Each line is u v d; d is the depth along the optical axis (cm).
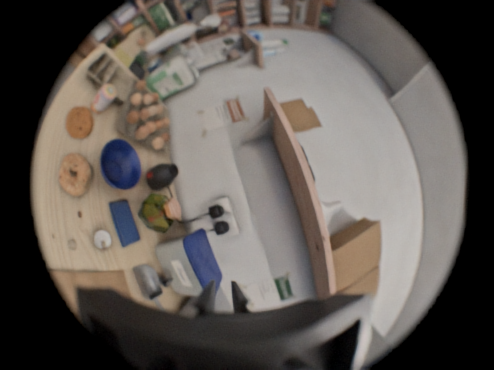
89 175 12.9
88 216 12.0
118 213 20.3
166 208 28.7
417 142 35.1
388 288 33.3
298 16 48.0
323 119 51.1
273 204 48.9
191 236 32.0
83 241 8.7
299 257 45.3
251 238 48.0
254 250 47.3
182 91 60.9
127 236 20.8
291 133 32.0
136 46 24.9
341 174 47.6
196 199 51.8
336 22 42.3
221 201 47.1
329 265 26.9
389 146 45.9
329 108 51.5
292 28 64.8
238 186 50.8
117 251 16.9
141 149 35.6
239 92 56.5
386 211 42.6
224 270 47.2
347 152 48.4
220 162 52.7
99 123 16.5
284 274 44.9
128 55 21.9
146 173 36.1
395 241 38.9
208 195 51.5
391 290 31.9
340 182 47.3
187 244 28.8
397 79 34.6
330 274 26.4
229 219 45.8
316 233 31.8
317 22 50.3
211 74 60.6
